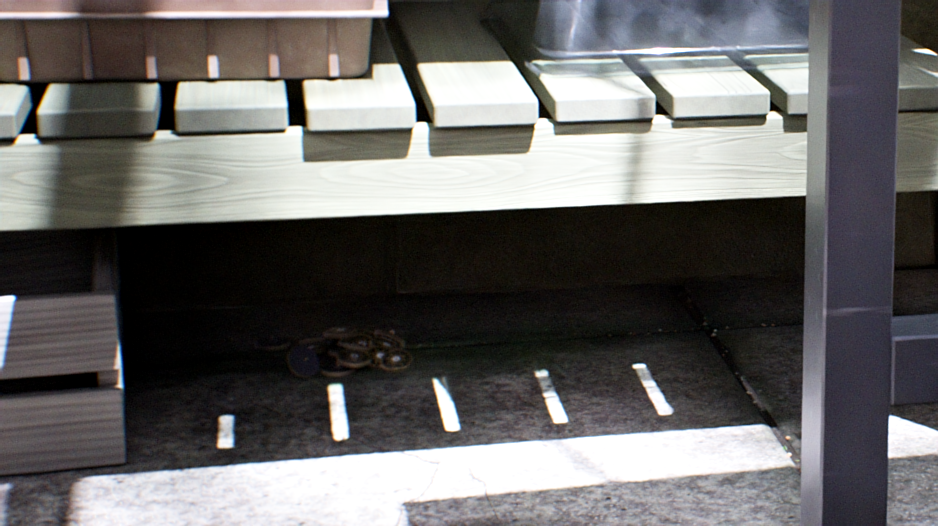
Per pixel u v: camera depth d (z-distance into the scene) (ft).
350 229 6.308
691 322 6.221
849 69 3.603
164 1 4.765
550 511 4.820
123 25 4.767
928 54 5.421
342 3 4.846
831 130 3.622
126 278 6.177
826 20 3.587
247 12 4.804
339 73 4.907
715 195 4.951
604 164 4.862
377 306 6.328
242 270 6.257
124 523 4.725
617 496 4.913
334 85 4.854
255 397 5.530
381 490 4.926
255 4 4.807
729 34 5.658
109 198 4.598
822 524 3.806
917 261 6.809
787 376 5.773
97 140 4.562
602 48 5.407
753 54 5.370
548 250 6.488
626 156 4.871
